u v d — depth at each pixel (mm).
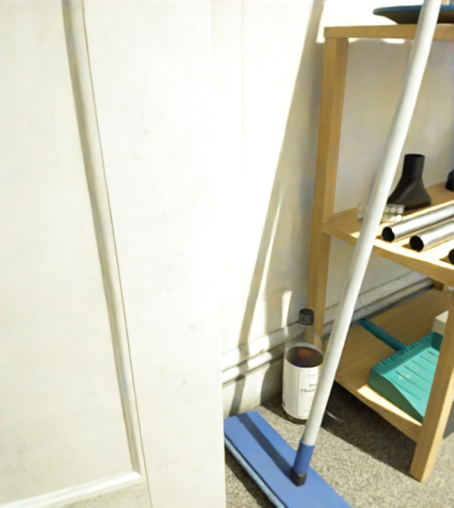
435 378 737
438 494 794
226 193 782
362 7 815
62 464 531
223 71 699
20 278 427
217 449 608
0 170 384
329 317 1066
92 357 490
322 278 934
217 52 682
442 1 834
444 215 838
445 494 792
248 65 720
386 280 1181
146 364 508
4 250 411
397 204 909
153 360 510
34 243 419
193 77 406
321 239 889
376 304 1159
